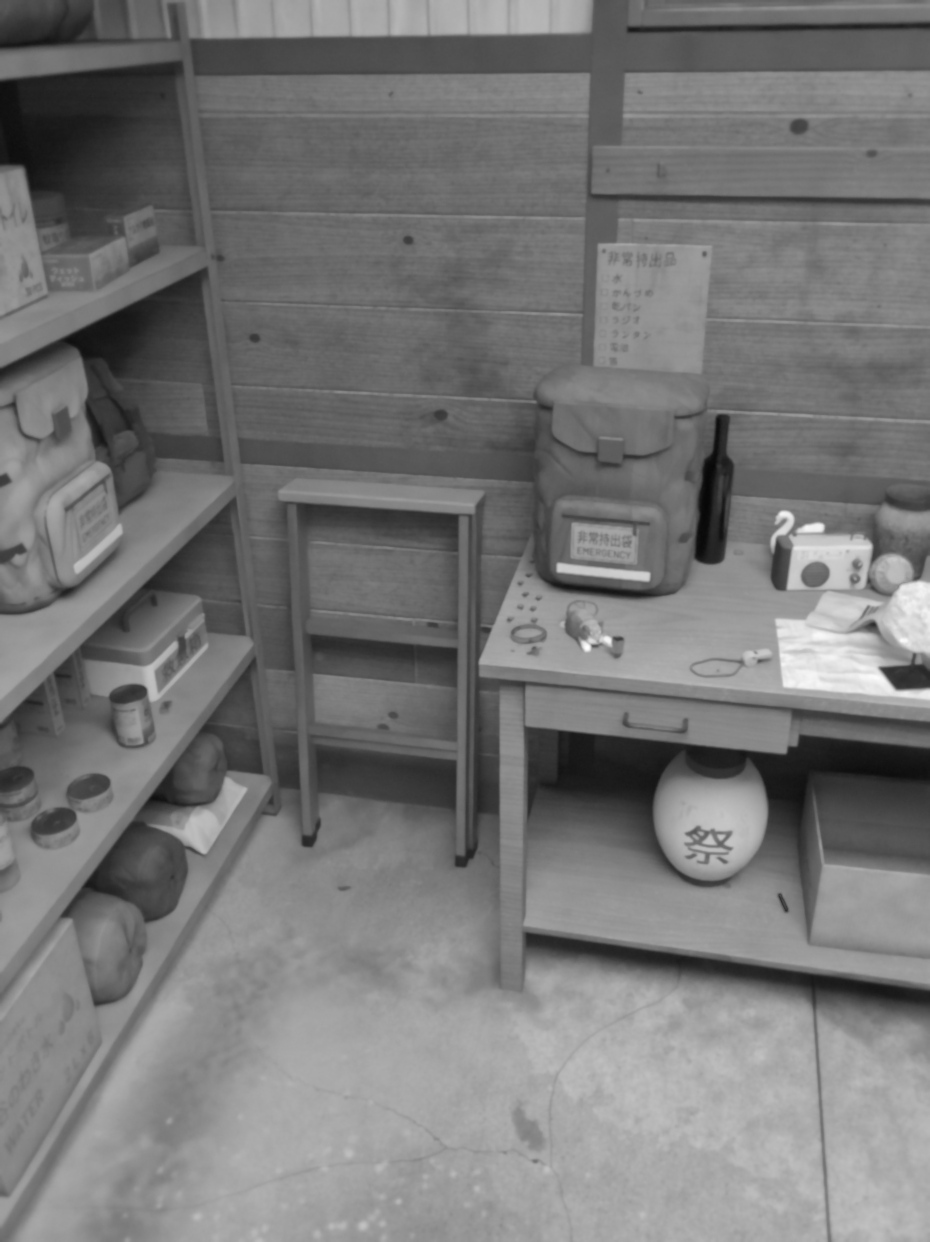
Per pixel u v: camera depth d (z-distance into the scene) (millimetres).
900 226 2003
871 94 1916
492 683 2646
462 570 2379
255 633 2598
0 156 2217
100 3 2207
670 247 2096
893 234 2011
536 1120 2056
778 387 2180
